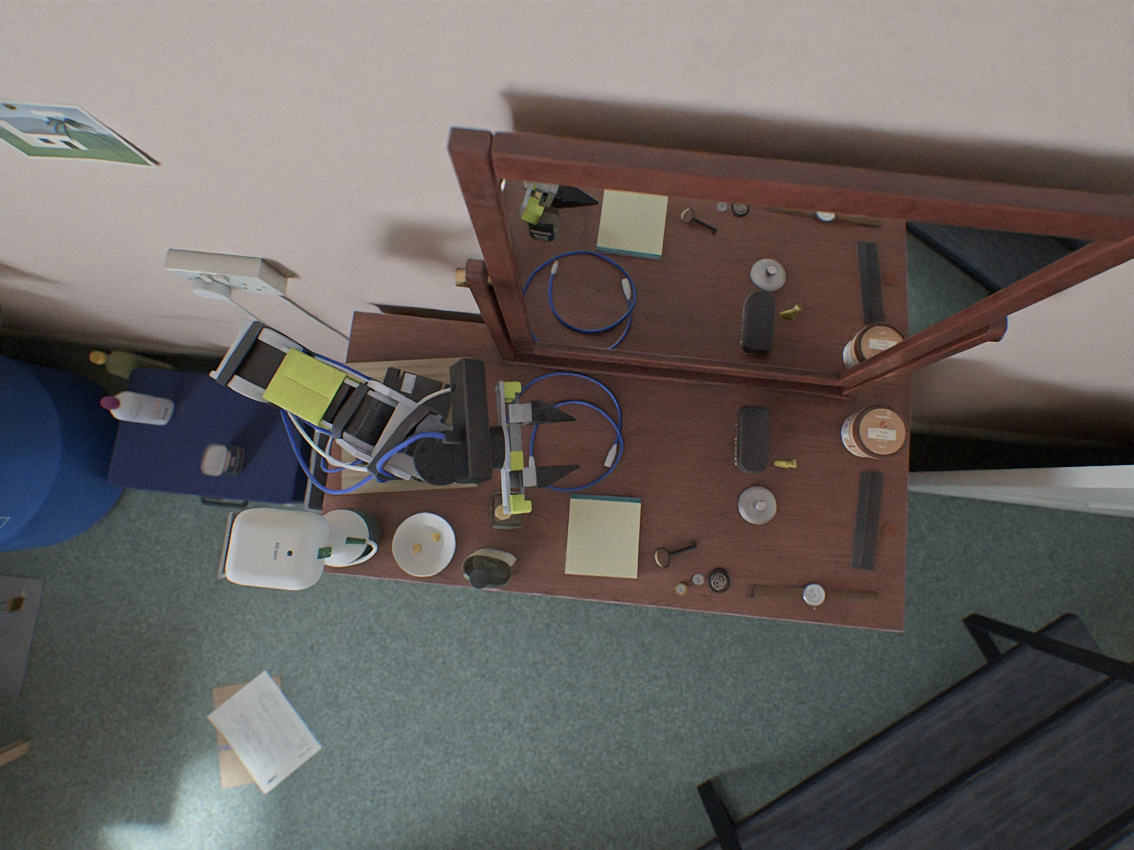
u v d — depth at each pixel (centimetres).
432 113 49.1
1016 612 186.7
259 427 169.7
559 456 105.1
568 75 42.8
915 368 84.7
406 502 103.7
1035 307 78.0
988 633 185.8
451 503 103.8
